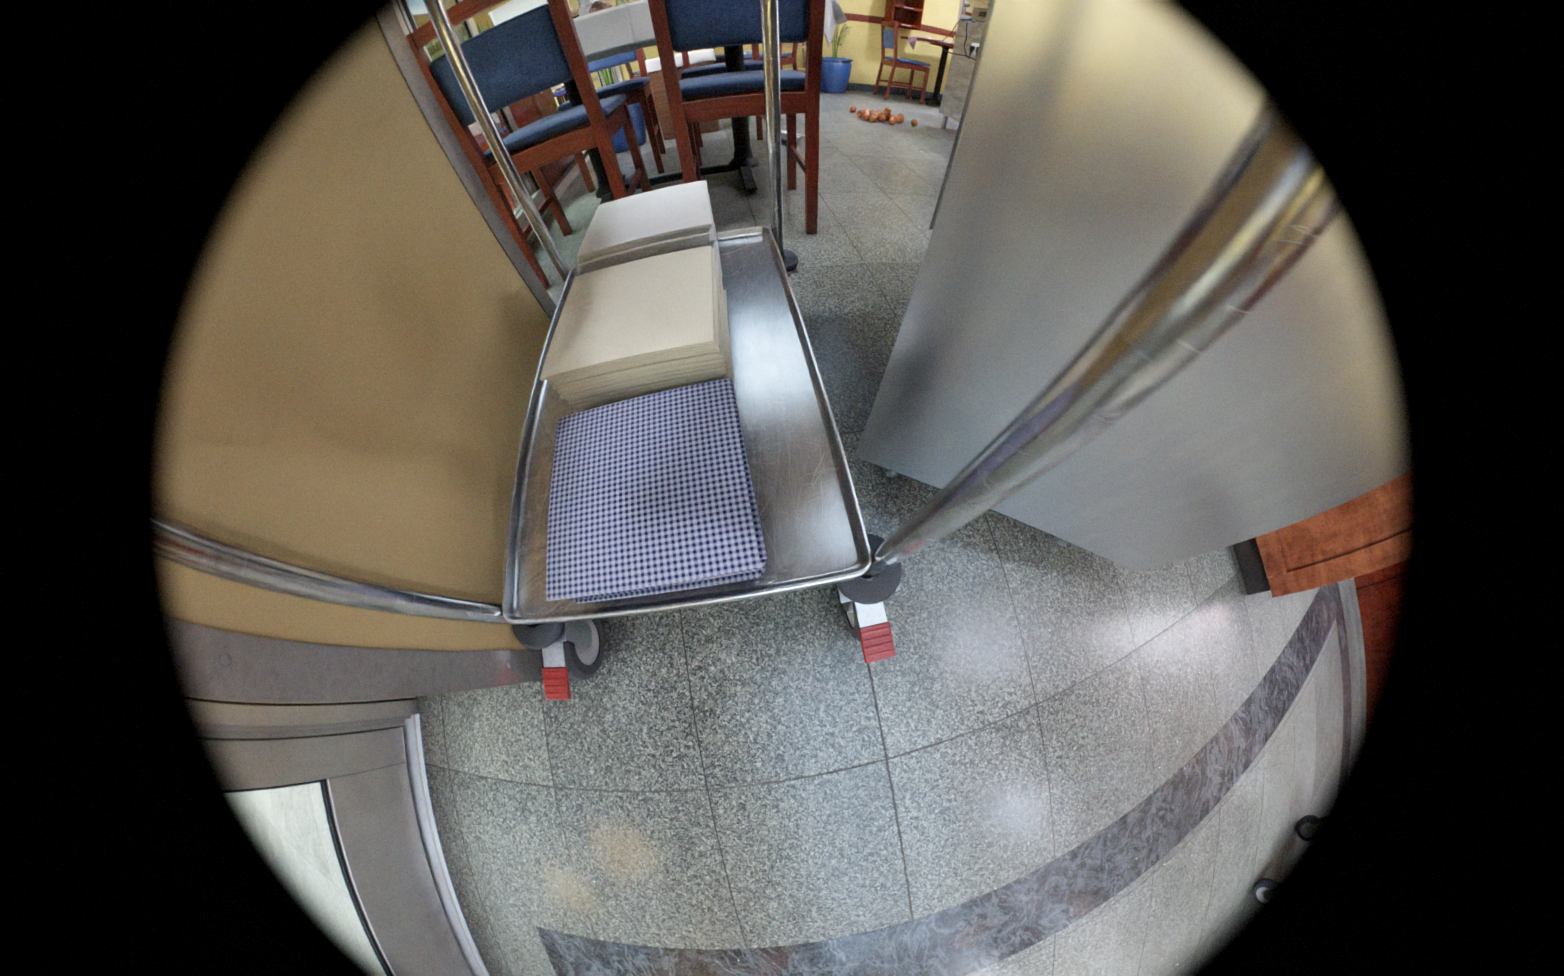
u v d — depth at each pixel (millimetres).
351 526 181
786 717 482
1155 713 419
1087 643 494
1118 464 290
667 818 415
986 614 530
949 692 485
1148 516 325
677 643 527
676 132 624
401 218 201
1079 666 480
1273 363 105
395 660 197
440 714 454
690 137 860
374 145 123
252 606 75
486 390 395
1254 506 199
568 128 546
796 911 346
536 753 445
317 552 143
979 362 282
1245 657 415
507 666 351
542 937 282
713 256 379
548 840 381
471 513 350
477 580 340
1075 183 120
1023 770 420
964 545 577
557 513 286
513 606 325
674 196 427
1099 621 507
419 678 218
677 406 326
